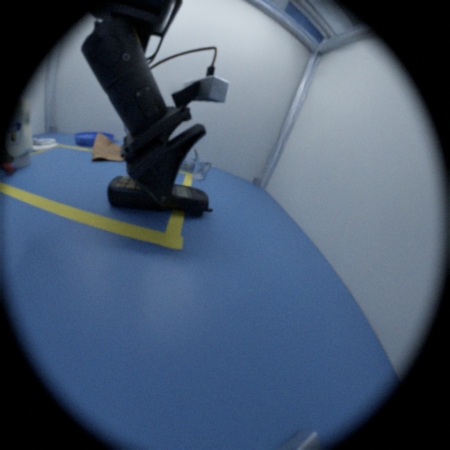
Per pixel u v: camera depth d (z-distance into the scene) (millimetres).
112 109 386
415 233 96
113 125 427
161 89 399
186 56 335
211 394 55
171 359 66
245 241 224
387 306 123
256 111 510
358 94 199
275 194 614
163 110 111
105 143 336
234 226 249
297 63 366
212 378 64
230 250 190
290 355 91
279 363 83
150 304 92
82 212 120
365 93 176
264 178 672
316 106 382
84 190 150
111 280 89
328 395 55
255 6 201
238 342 93
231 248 194
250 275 165
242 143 593
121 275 97
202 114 494
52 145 202
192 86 116
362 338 116
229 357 81
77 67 201
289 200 514
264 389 63
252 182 713
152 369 56
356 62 164
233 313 115
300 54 335
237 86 438
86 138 277
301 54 335
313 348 99
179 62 346
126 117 94
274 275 181
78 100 295
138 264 115
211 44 316
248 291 143
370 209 205
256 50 340
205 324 98
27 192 76
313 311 146
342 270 255
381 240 171
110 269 95
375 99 152
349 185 267
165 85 393
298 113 488
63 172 152
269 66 385
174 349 73
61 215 98
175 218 197
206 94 114
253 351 89
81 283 71
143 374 51
